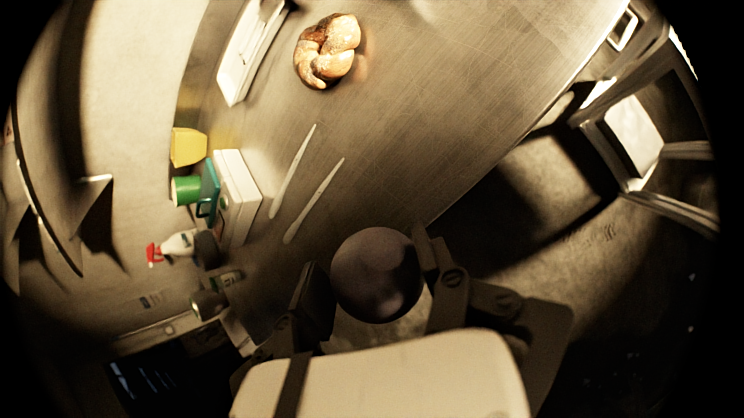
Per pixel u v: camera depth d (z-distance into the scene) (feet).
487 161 0.478
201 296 2.130
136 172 1.472
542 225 2.523
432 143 0.553
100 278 1.713
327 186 0.796
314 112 0.772
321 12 0.663
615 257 1.733
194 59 1.142
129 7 0.409
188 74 1.206
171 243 2.041
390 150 0.628
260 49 0.845
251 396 0.183
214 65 1.312
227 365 21.765
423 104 0.543
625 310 1.503
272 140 0.950
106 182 1.154
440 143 0.540
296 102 0.820
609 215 1.789
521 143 2.528
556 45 0.287
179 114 1.422
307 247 0.926
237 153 1.136
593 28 0.188
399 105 0.583
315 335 0.343
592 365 1.810
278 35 0.828
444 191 0.559
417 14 0.476
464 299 0.219
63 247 0.554
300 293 0.359
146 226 2.031
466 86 0.465
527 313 0.180
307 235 0.911
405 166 0.611
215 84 1.328
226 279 1.360
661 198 0.646
